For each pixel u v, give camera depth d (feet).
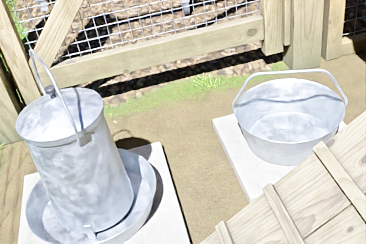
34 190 3.630
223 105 4.678
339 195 2.129
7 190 4.128
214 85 4.951
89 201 3.143
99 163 3.047
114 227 3.420
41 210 3.636
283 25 4.707
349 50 5.059
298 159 3.575
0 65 4.340
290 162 3.613
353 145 2.216
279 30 4.799
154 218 3.444
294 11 4.501
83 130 2.825
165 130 4.488
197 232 3.419
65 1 4.148
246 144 3.965
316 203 2.197
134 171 3.862
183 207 3.641
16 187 4.143
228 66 5.285
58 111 2.855
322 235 2.086
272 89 4.109
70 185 3.033
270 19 4.695
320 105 3.979
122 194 3.340
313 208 2.194
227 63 5.343
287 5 4.531
